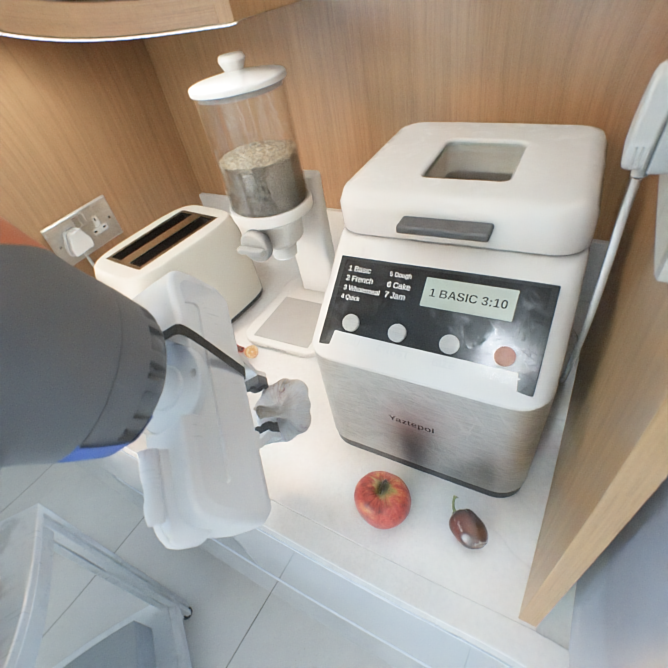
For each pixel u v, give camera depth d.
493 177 0.547
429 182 0.420
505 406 0.372
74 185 0.784
